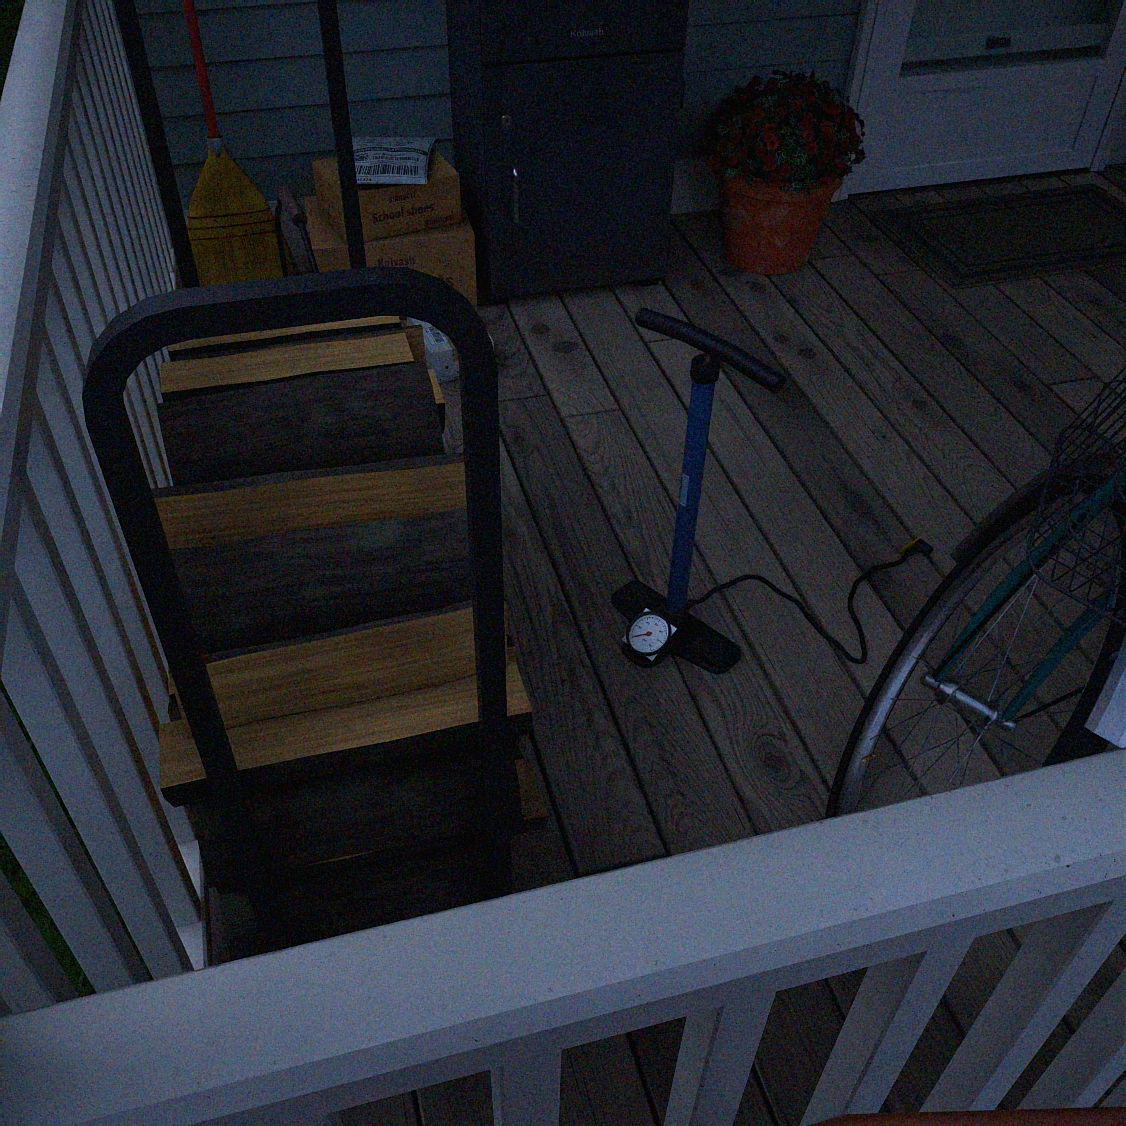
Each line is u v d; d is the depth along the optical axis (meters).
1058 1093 0.953
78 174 1.469
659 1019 0.536
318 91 2.659
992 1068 0.812
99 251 1.531
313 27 2.564
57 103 1.308
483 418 0.851
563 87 2.399
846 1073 0.763
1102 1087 0.928
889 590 2.022
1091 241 3.036
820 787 1.700
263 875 1.178
